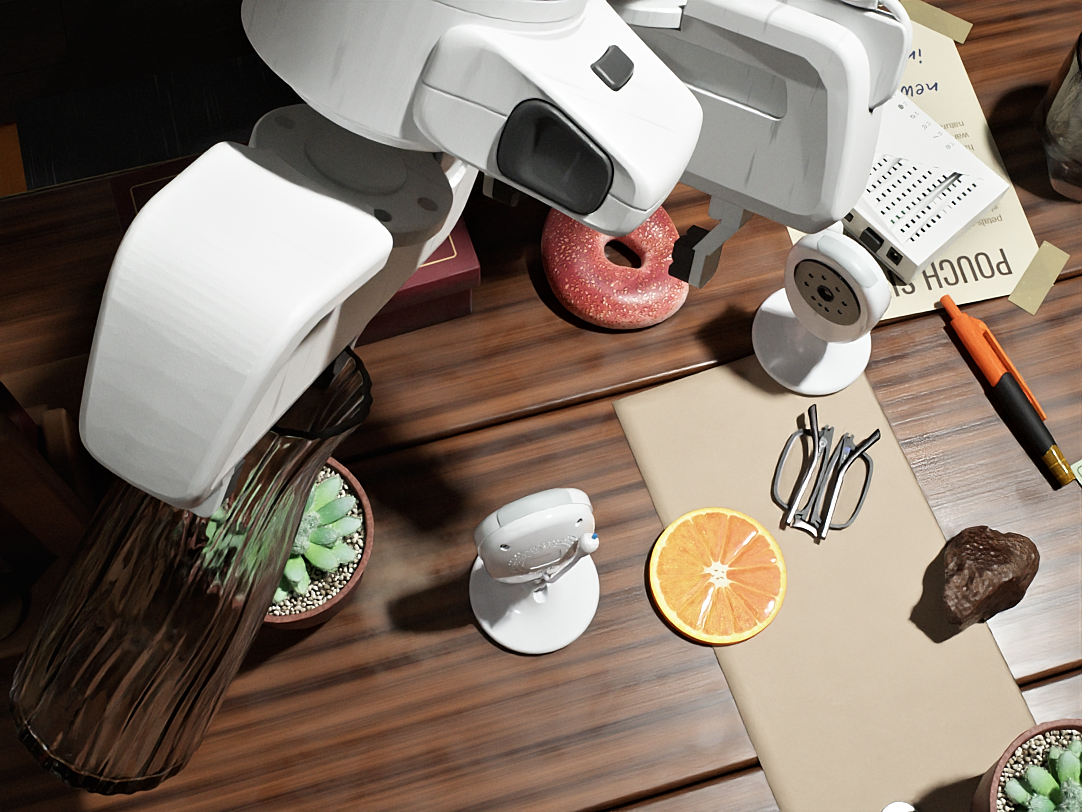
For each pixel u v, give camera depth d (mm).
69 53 1961
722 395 787
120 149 1530
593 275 786
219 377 334
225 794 692
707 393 787
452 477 762
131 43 1971
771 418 783
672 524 750
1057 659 735
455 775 700
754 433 779
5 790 689
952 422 787
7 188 1621
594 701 717
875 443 779
